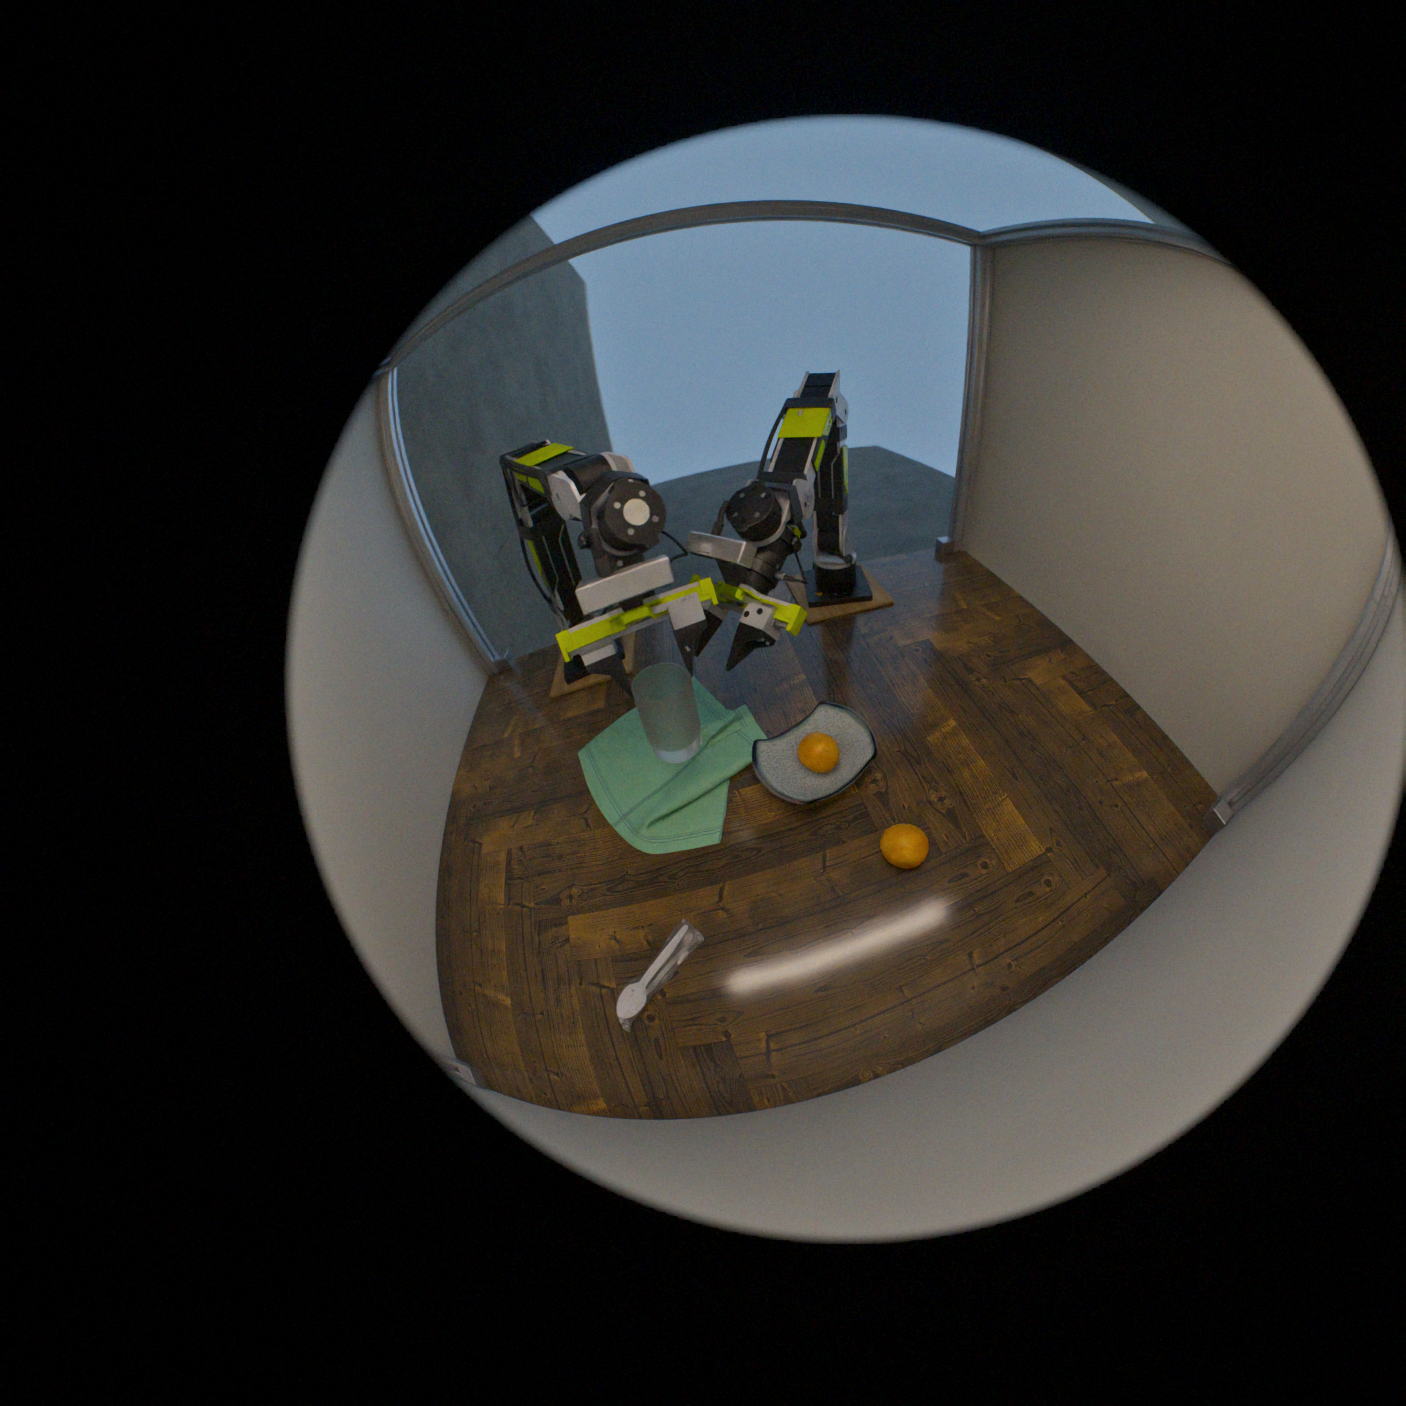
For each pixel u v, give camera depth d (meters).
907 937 0.384
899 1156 0.095
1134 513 0.518
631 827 0.472
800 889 0.429
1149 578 0.533
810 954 0.371
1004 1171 0.052
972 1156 0.074
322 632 0.174
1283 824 0.188
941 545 1.008
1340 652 0.221
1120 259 0.260
